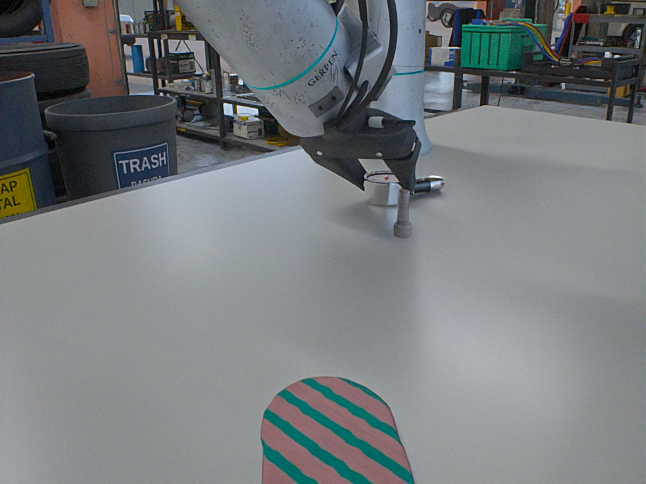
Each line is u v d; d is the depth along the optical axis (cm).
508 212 63.8
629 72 289.0
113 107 278.3
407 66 83.0
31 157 213.4
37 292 48.0
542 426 31.6
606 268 50.0
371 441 30.6
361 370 37.0
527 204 66.1
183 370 37.3
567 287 46.9
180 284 48.9
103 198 71.5
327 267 51.5
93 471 29.1
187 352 39.3
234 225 61.7
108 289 48.3
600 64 288.0
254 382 36.0
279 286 48.2
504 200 67.6
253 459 29.8
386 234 58.4
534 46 325.8
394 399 34.2
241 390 35.3
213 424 32.4
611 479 27.8
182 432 31.8
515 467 28.8
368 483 27.8
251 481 28.4
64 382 36.2
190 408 33.7
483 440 30.7
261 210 66.0
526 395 34.2
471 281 48.3
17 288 48.7
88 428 32.2
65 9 678.1
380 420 32.1
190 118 530.4
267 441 30.7
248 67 46.0
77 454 30.2
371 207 66.2
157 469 29.2
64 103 261.4
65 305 45.8
